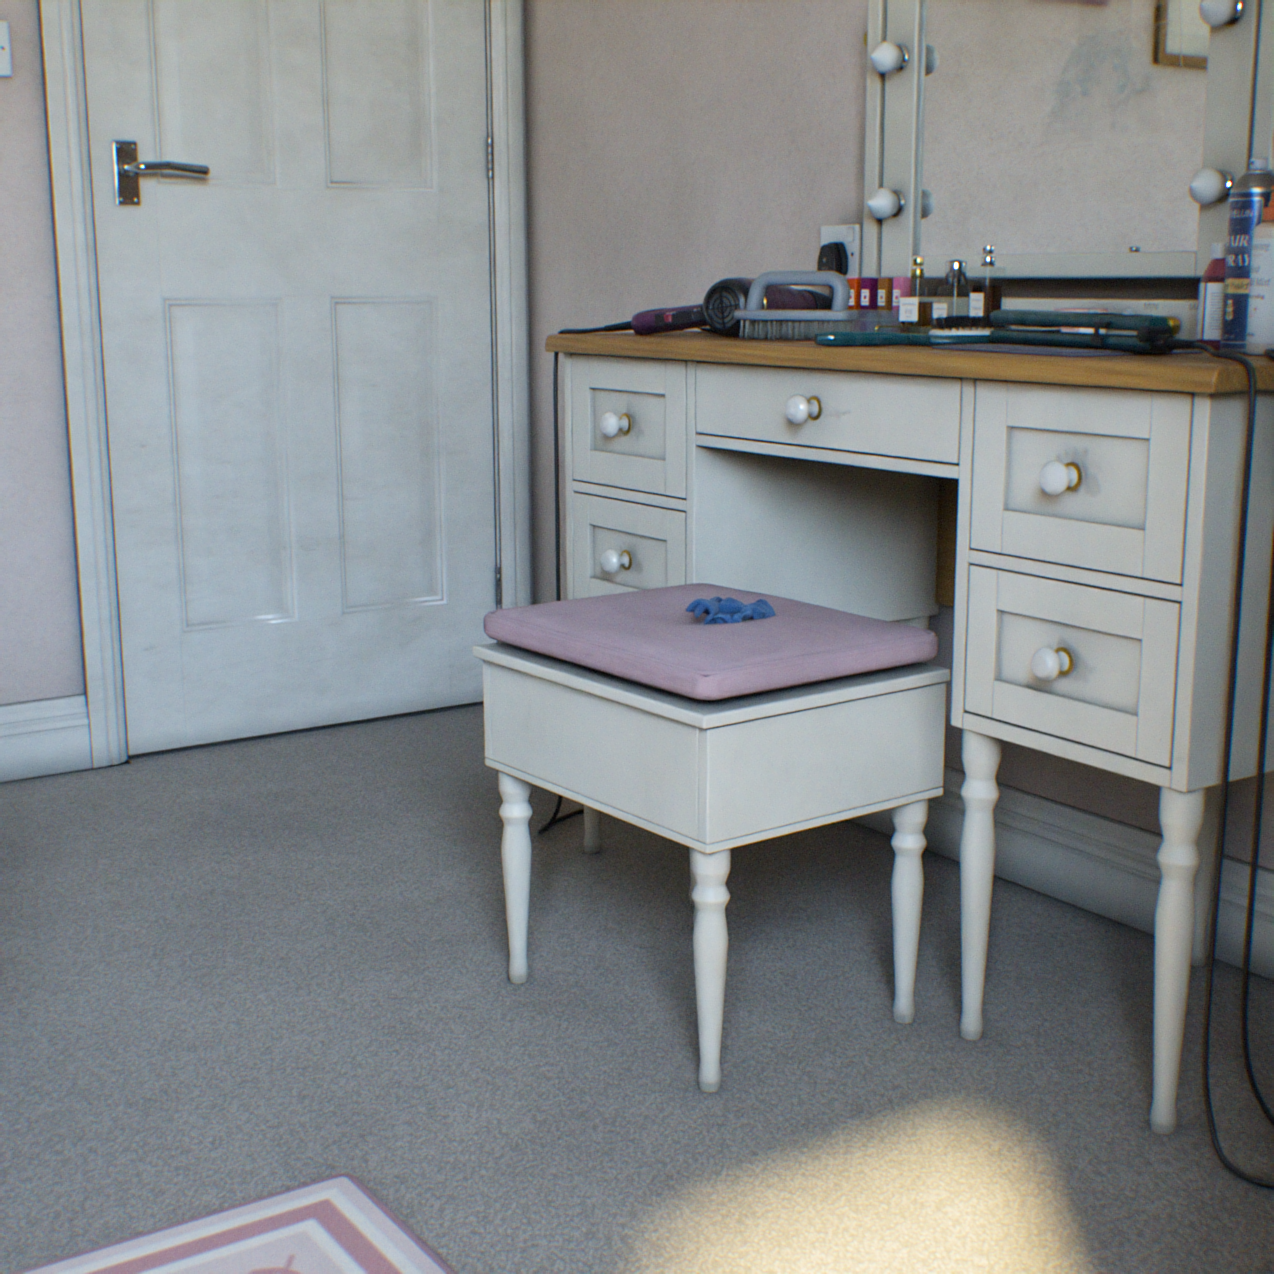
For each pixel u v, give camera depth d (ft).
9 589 9.791
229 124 10.063
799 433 6.837
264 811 9.329
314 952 7.379
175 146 9.923
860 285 7.860
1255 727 5.624
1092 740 5.772
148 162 9.633
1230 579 5.431
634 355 7.598
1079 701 5.808
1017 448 5.933
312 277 10.480
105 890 8.135
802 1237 5.179
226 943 7.482
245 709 10.697
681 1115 5.934
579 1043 6.494
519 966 7.033
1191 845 5.583
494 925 7.678
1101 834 7.739
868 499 8.013
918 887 6.534
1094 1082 6.166
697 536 7.510
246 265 10.244
